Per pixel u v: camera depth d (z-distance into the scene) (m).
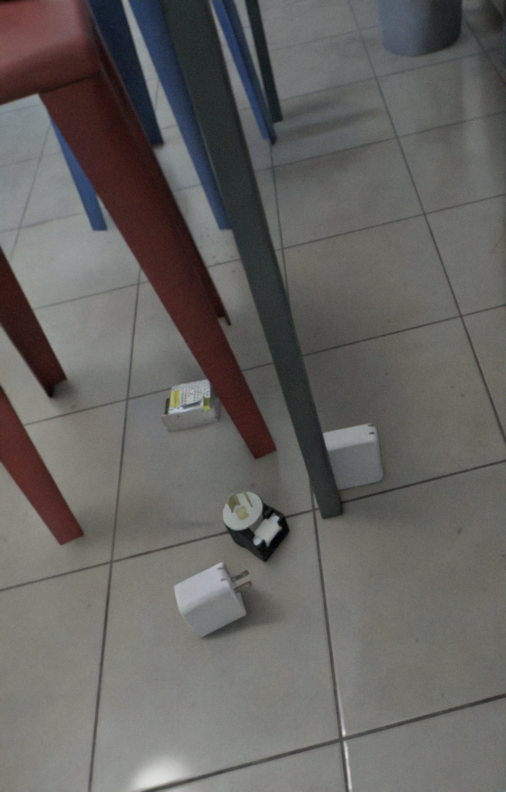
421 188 1.153
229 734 0.640
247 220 0.467
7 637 0.732
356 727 0.630
